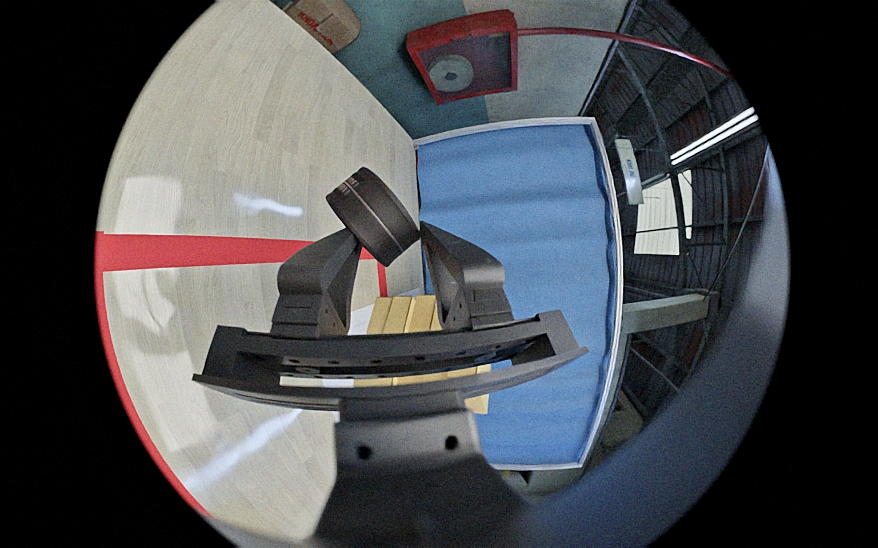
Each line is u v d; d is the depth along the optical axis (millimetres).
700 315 868
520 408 637
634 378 2677
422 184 722
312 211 279
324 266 67
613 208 489
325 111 279
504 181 640
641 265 3360
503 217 640
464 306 79
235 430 112
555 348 69
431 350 62
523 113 1651
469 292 80
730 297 981
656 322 1048
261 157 182
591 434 516
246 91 131
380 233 110
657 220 2846
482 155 637
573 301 587
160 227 74
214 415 96
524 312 643
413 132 1982
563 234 584
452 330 72
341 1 403
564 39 690
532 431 627
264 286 197
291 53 170
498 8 558
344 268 108
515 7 532
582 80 1035
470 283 79
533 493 1473
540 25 629
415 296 643
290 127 217
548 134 569
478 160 642
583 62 843
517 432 645
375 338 64
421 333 69
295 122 223
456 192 695
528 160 595
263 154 184
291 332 54
